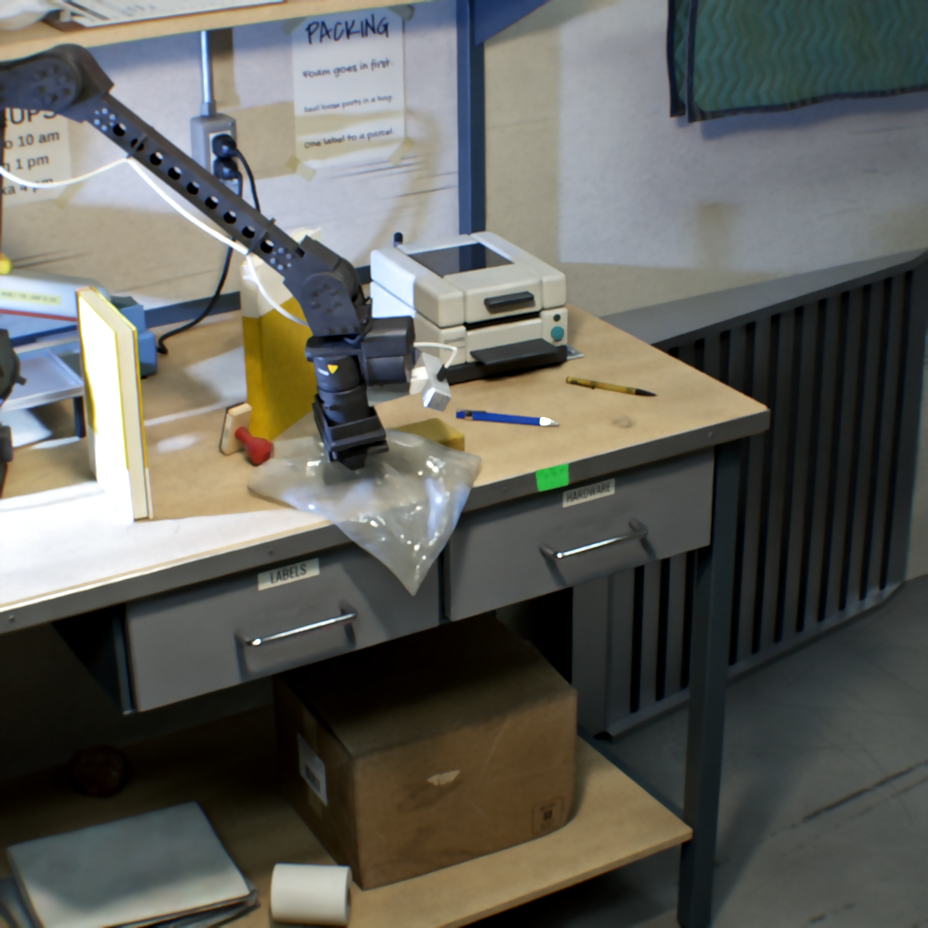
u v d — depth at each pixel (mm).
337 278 2123
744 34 3055
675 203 3290
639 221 3262
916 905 2953
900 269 3540
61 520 2228
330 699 2695
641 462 2443
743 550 3536
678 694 3538
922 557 3980
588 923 2936
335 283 2121
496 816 2745
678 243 3325
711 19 3011
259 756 3013
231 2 2461
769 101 3135
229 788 2928
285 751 2850
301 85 2831
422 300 2590
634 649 3415
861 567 3820
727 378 3345
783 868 3059
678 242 3324
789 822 3179
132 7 2452
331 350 2168
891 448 3757
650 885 3025
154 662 2187
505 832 2766
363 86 2887
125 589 2107
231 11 2426
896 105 3484
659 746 3407
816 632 3745
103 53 2647
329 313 2137
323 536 2223
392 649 2845
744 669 3618
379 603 2329
